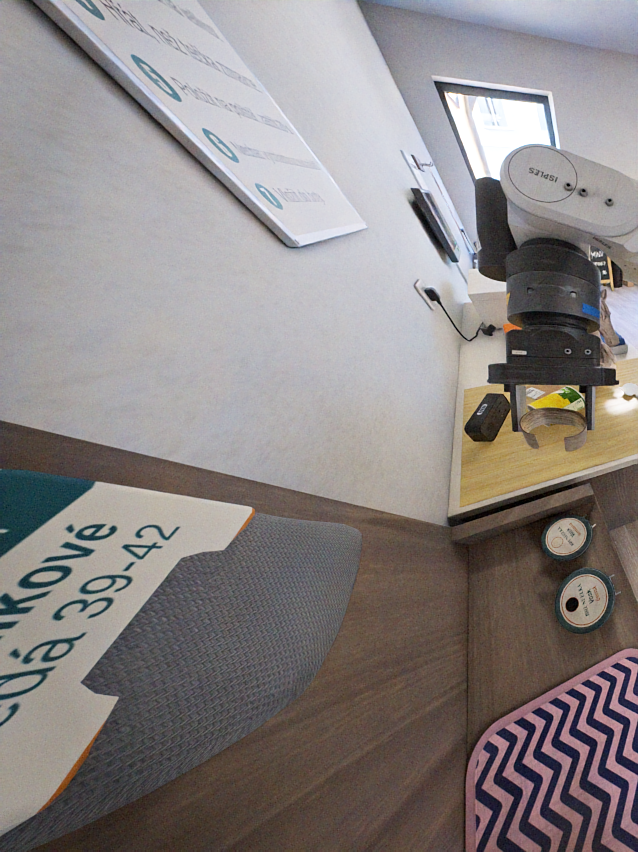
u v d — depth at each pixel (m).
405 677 0.201
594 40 2.290
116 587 0.062
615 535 1.092
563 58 2.376
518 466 0.449
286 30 0.517
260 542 0.091
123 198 0.171
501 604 0.310
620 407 0.581
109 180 0.168
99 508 0.064
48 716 0.050
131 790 0.057
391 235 0.627
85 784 0.052
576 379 0.224
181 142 0.218
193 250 0.199
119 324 0.147
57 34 0.172
